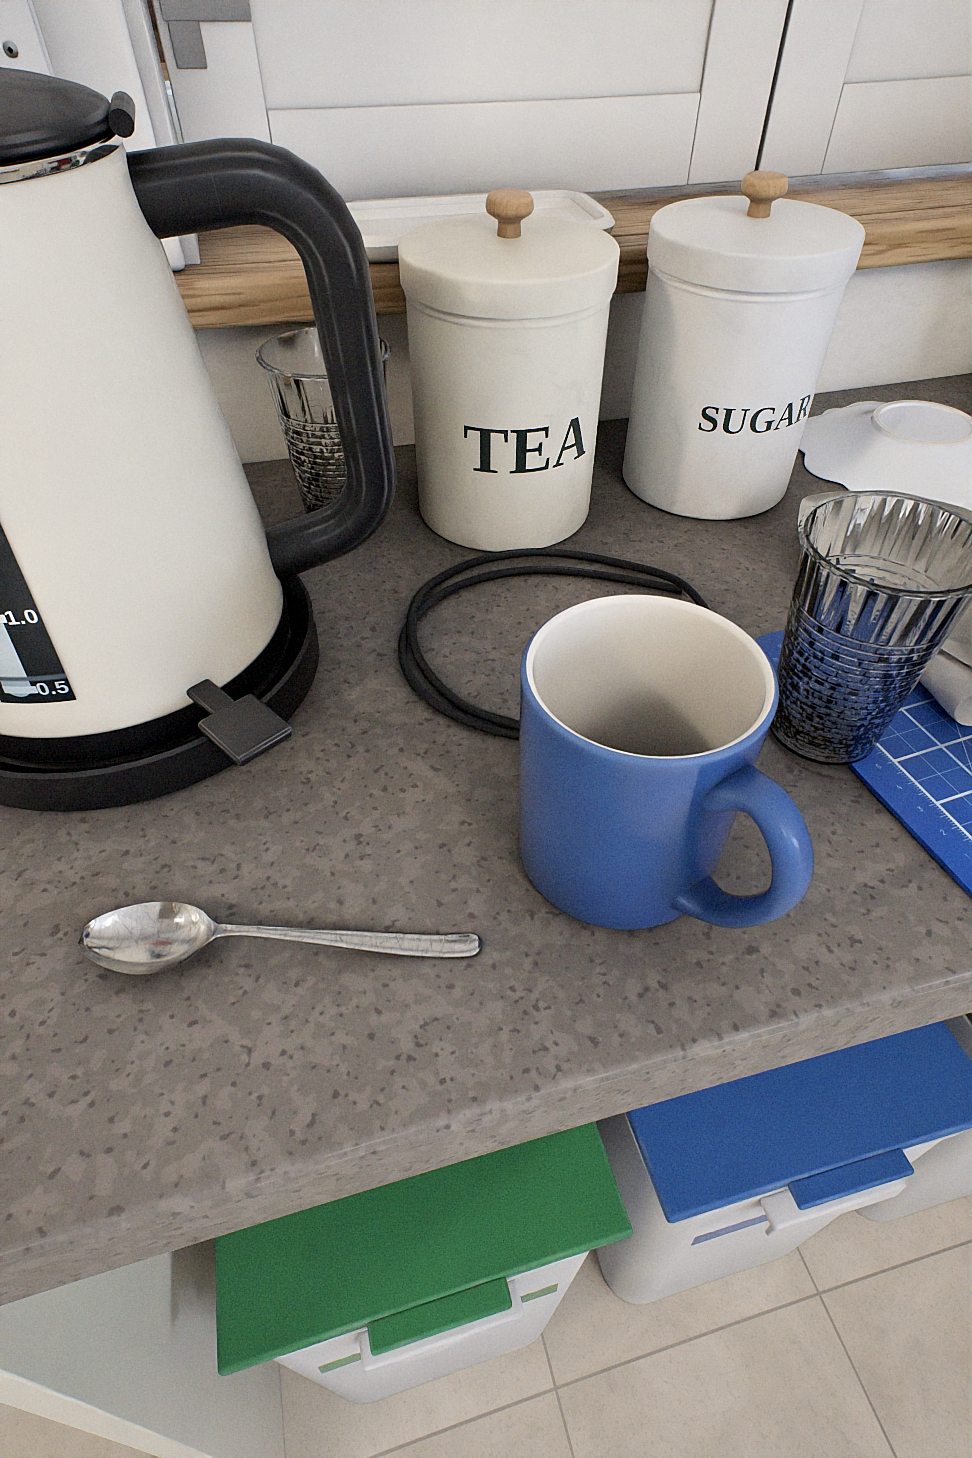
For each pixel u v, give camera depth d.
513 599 0.449
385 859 0.327
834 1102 0.684
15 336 0.245
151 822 0.339
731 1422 0.920
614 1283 0.964
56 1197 0.243
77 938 0.302
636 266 0.508
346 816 0.342
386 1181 0.274
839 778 0.360
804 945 0.303
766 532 0.498
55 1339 0.412
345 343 0.317
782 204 0.455
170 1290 0.603
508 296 0.379
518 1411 0.924
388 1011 0.283
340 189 0.525
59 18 0.382
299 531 0.372
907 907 0.315
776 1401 0.933
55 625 0.297
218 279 0.455
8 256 0.236
